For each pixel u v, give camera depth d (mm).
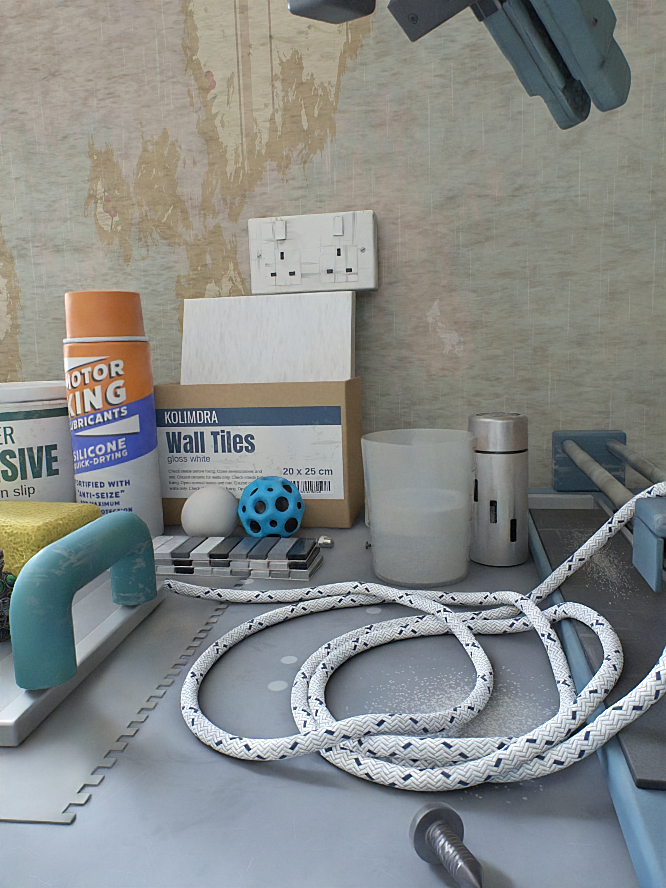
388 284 786
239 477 698
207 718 338
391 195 770
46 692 342
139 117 812
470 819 260
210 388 690
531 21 292
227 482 701
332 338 741
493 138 741
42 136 839
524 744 272
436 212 764
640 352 745
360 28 750
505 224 752
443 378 790
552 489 732
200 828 260
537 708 336
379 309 792
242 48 777
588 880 228
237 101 787
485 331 773
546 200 740
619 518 410
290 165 787
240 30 775
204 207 813
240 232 810
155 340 850
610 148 721
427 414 800
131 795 280
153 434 661
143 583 451
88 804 276
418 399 799
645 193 721
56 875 238
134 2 793
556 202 739
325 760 300
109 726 331
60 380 884
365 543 630
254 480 641
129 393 631
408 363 795
